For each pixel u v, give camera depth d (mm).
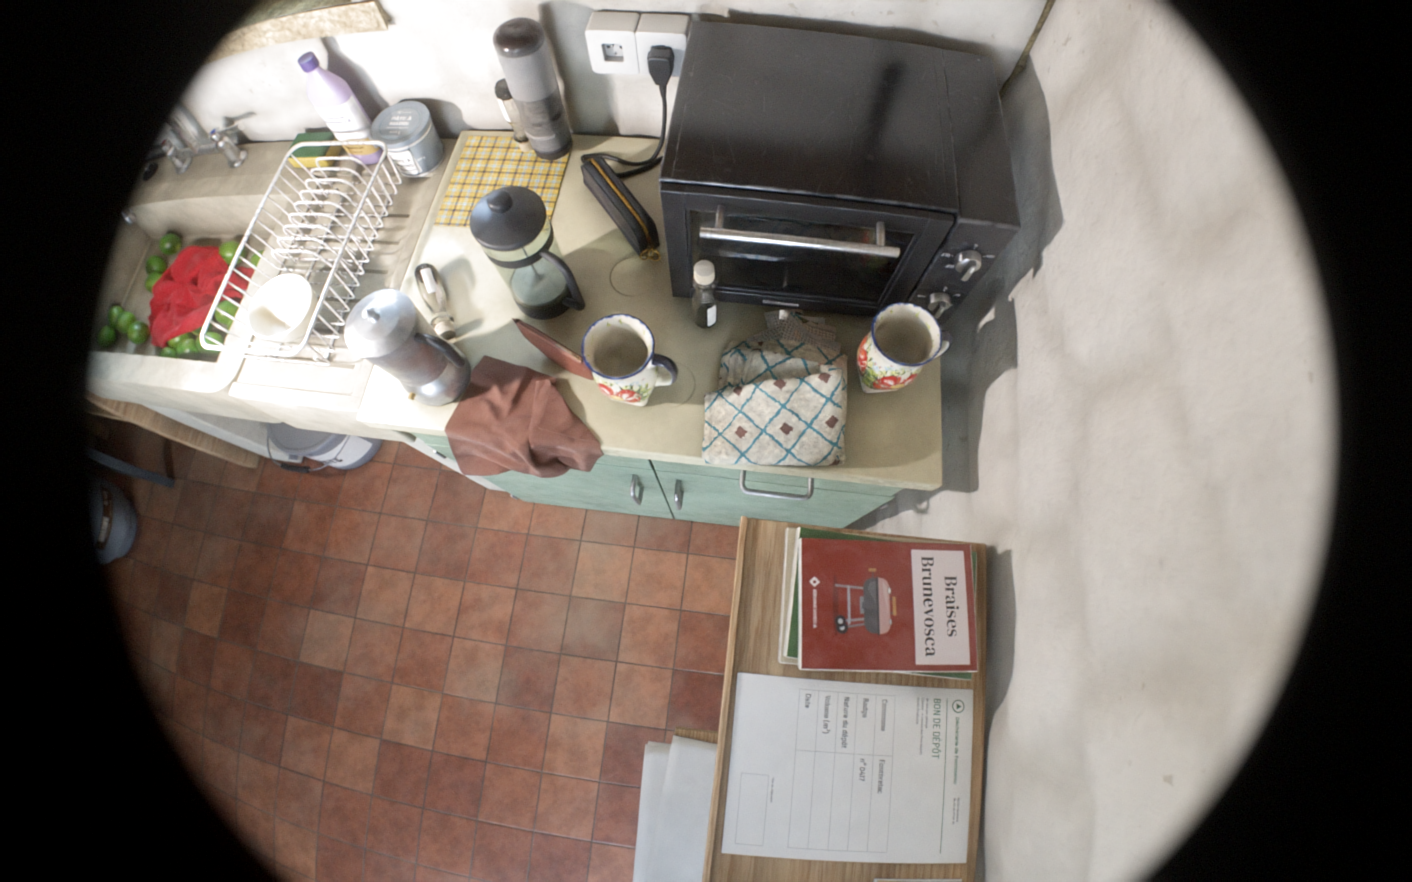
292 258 847
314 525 1601
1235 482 343
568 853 1334
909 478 755
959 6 655
